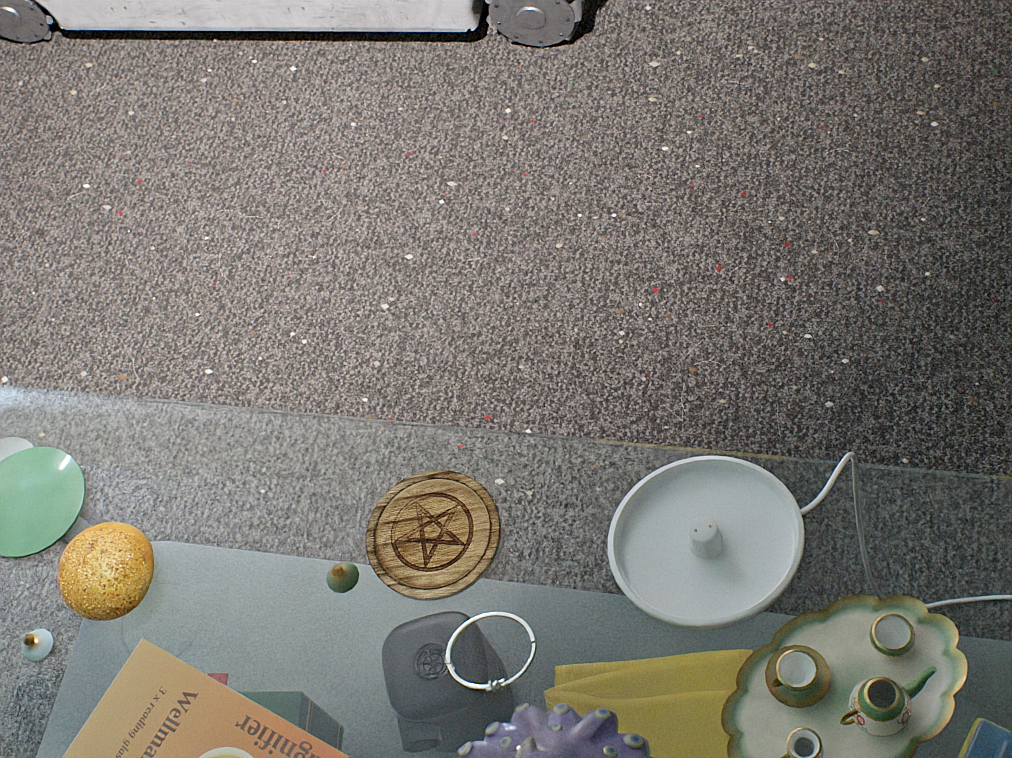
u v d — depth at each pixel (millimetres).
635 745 887
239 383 1593
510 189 1651
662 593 955
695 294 1535
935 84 1607
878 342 1465
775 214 1565
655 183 1616
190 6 1768
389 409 1539
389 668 1103
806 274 1520
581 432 1481
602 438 1473
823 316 1492
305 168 1726
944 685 891
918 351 1452
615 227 1597
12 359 1671
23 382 1652
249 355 1609
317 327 1609
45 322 1688
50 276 1721
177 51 1865
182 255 1697
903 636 906
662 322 1526
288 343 1606
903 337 1462
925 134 1577
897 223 1529
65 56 1901
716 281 1538
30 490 1093
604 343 1527
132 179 1771
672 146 1636
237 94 1807
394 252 1639
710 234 1568
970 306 1465
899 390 1435
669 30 1721
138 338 1650
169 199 1744
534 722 893
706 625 929
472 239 1627
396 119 1736
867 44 1653
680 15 1729
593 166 1644
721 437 1447
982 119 1572
